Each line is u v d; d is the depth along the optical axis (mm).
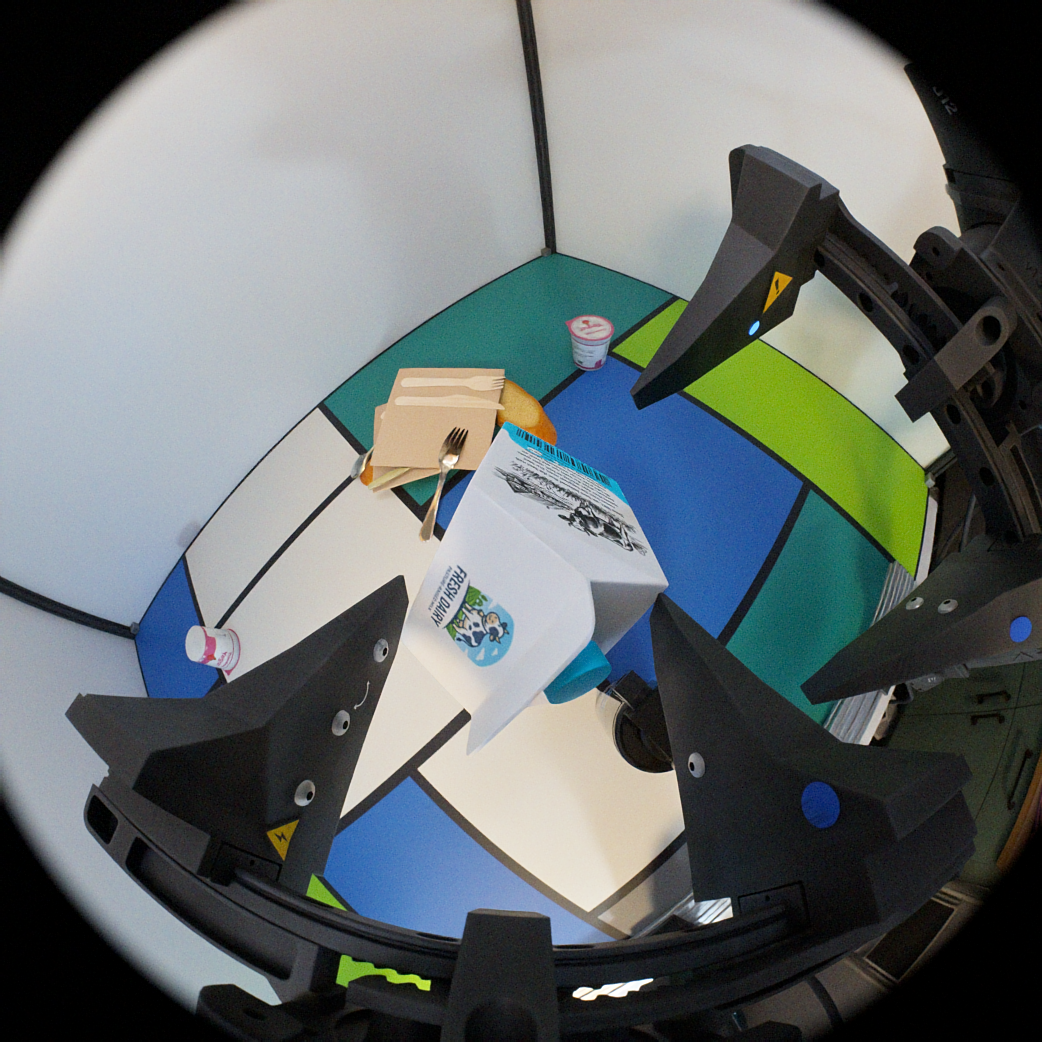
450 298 644
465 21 162
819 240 57
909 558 336
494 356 564
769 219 53
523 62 280
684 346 74
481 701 91
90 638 294
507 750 326
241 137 164
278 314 408
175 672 384
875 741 834
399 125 298
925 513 357
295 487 500
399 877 260
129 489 334
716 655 66
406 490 470
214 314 324
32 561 177
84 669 245
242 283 329
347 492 482
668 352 77
